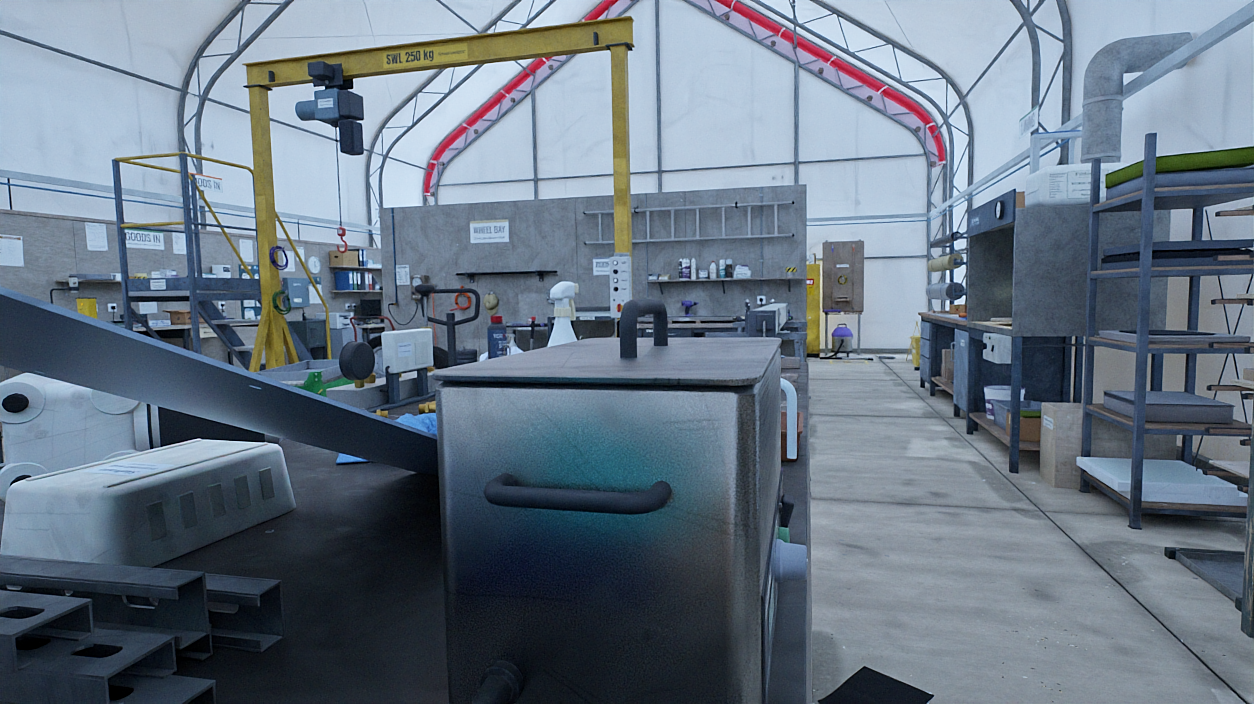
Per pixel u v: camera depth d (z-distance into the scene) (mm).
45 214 6700
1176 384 4361
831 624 2274
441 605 500
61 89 7207
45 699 347
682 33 12471
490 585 335
